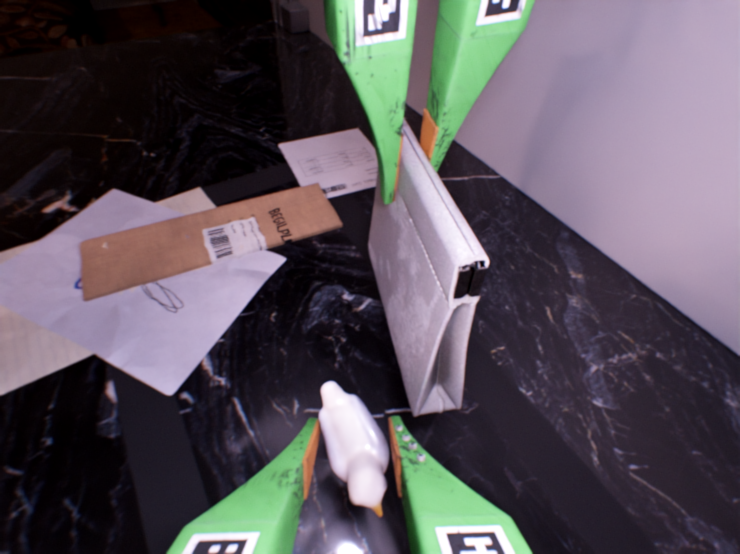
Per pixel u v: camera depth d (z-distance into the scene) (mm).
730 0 232
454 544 77
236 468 233
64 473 226
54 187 386
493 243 369
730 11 234
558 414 265
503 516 85
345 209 389
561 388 278
